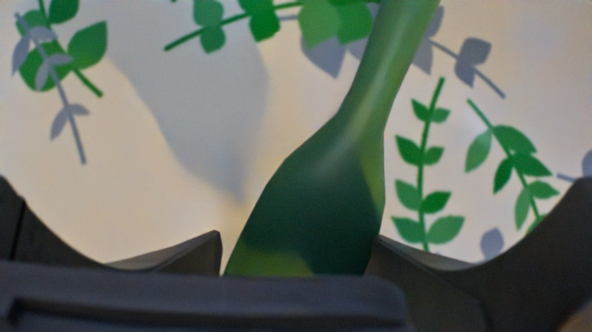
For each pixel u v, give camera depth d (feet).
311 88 0.657
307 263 0.419
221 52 0.653
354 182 0.412
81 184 0.626
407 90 0.665
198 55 0.651
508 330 0.166
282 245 0.417
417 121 0.662
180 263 0.320
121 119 0.637
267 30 0.660
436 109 0.666
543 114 0.678
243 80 0.652
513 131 0.671
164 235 0.627
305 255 0.418
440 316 0.241
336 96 0.658
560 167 0.672
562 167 0.672
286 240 0.417
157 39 0.650
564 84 0.685
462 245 0.652
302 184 0.411
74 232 0.619
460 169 0.661
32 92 0.631
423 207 0.653
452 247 0.650
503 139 0.669
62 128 0.630
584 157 0.677
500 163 0.666
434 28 0.677
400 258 0.327
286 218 0.415
